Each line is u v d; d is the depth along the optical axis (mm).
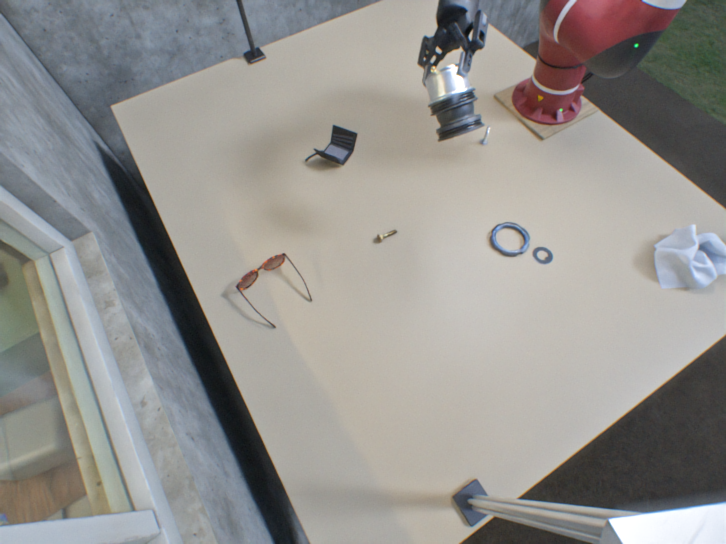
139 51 1489
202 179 1182
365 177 1169
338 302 991
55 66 1378
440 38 757
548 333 941
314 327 963
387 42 1452
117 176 1519
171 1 1428
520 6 2457
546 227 1075
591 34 886
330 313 979
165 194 1160
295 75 1382
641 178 1142
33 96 1032
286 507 1122
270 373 916
